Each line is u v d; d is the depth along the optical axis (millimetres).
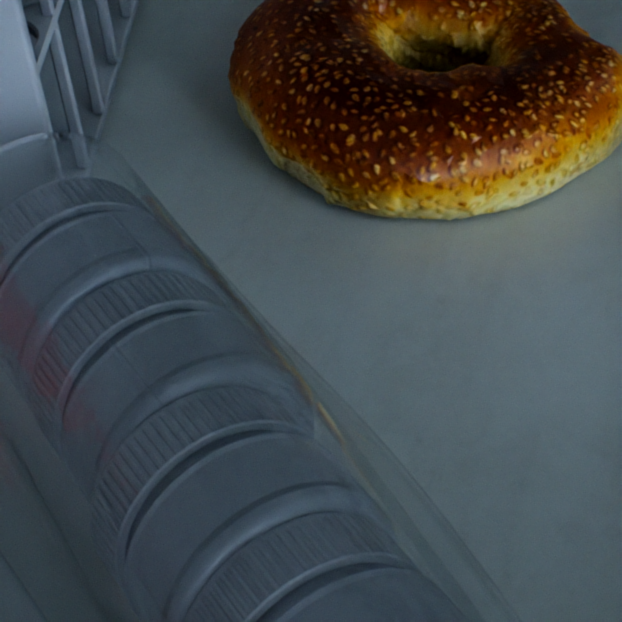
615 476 381
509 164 438
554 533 371
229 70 483
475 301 427
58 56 446
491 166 438
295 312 430
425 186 439
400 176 438
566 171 447
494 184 440
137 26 532
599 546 367
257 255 447
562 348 412
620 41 502
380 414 401
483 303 426
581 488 379
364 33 470
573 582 361
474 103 443
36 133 430
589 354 409
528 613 356
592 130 448
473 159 437
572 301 423
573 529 371
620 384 401
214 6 536
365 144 440
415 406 402
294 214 458
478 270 435
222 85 505
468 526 374
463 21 478
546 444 390
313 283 437
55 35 442
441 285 432
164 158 482
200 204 465
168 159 481
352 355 417
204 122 492
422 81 450
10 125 429
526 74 452
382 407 403
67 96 454
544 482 381
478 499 380
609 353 409
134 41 526
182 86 506
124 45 514
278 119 452
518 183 442
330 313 428
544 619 355
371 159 439
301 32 465
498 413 398
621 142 467
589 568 363
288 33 466
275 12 475
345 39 463
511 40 471
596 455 386
